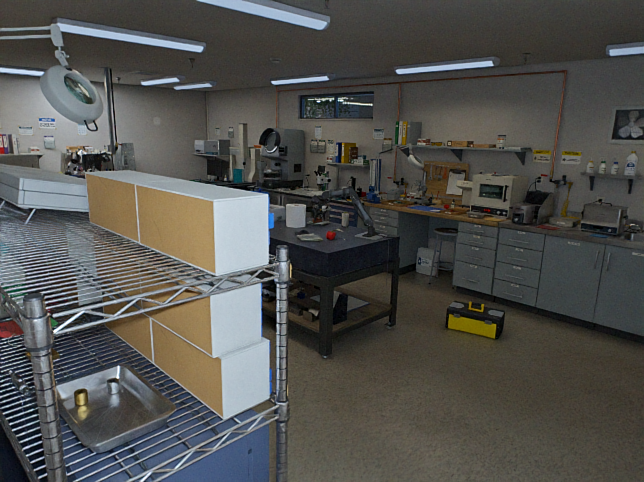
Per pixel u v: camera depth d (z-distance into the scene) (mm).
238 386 934
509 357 3809
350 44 4146
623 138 4746
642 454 2672
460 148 5430
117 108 8395
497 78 5307
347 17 3180
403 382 3387
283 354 960
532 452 2667
